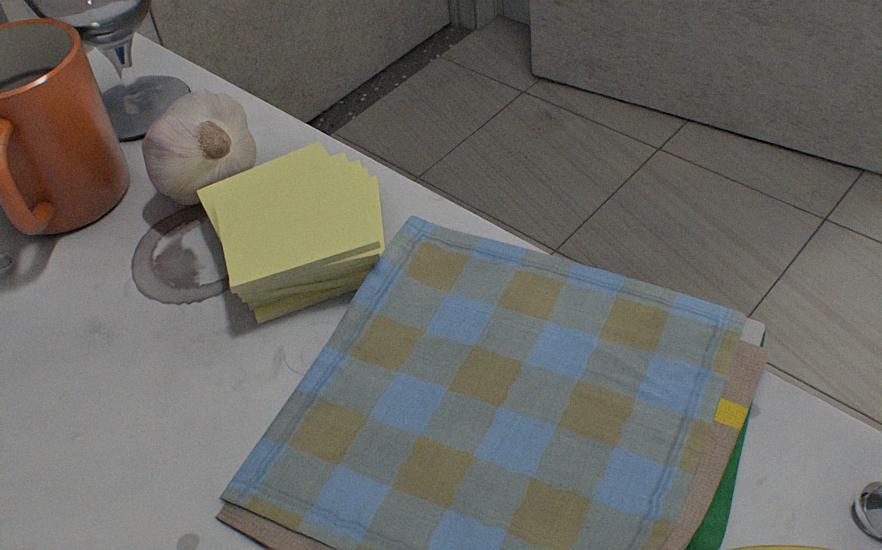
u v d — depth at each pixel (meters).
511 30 2.084
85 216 0.525
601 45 1.784
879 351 1.342
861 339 1.361
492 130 1.823
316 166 0.496
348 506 0.376
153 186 0.552
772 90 1.625
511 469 0.381
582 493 0.370
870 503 0.358
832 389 1.304
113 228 0.528
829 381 1.314
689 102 1.744
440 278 0.464
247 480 0.392
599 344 0.424
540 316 0.440
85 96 0.499
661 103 1.783
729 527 0.357
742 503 0.364
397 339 0.439
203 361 0.448
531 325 0.436
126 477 0.404
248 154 0.529
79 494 0.400
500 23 2.110
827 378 1.318
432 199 0.516
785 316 1.407
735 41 1.610
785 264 1.484
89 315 0.479
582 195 1.656
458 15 2.102
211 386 0.436
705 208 1.598
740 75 1.645
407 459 0.390
